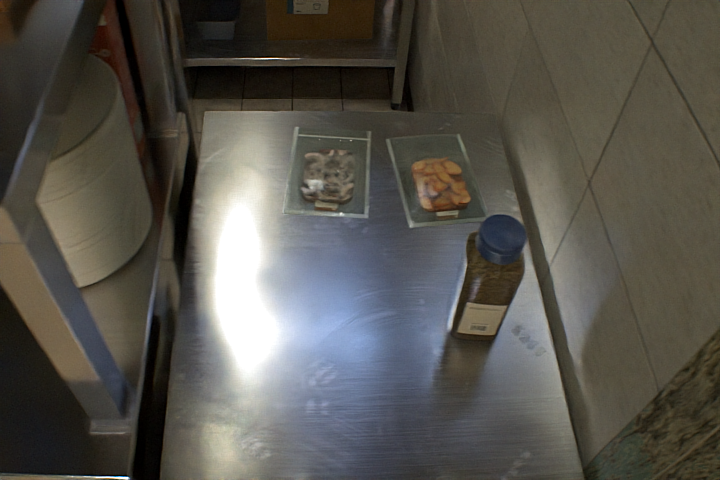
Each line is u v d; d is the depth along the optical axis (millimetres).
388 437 941
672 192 714
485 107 1503
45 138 587
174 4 1105
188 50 2442
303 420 950
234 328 1037
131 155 946
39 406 870
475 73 1586
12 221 518
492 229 894
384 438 940
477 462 924
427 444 938
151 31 1045
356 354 1022
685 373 683
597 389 911
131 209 975
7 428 846
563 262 1045
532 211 1194
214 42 2480
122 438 852
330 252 1140
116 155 889
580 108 968
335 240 1156
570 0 989
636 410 794
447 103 1916
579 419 971
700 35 646
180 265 1474
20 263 565
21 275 579
